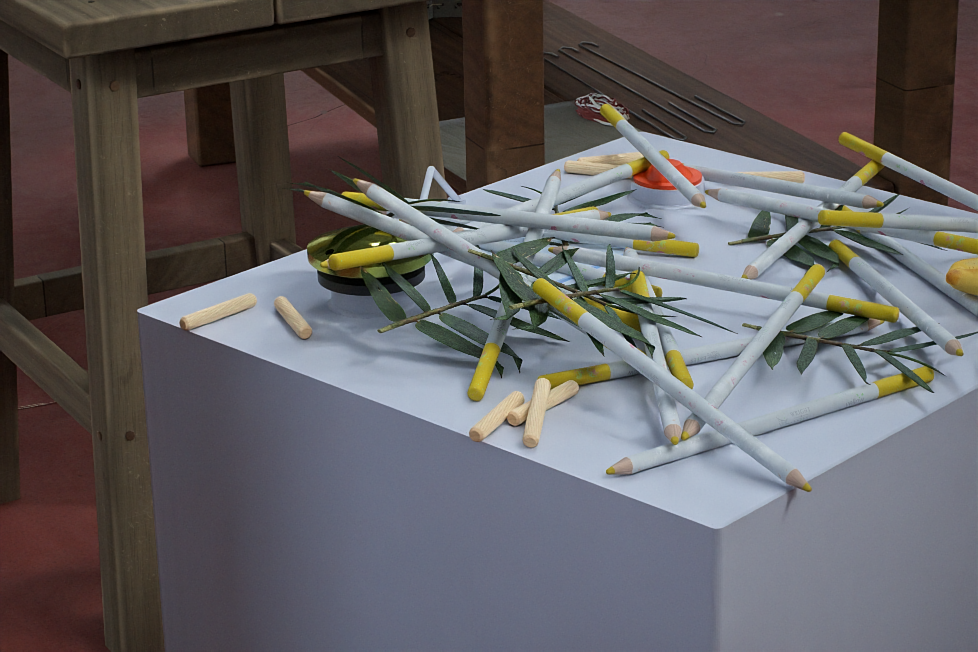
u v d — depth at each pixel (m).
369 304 1.277
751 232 1.387
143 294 1.727
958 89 3.191
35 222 2.760
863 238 1.359
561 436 1.130
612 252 1.263
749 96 3.180
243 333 1.262
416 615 1.200
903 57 2.157
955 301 1.283
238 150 2.089
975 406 1.177
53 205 2.816
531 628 1.141
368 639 1.234
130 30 1.640
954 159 2.908
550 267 1.230
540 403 1.136
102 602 1.816
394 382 1.196
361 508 1.206
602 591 1.098
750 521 1.052
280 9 1.695
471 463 1.137
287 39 1.744
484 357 1.185
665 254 1.362
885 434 1.125
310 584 1.255
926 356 1.212
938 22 2.152
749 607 1.069
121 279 1.715
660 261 1.351
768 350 1.190
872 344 1.202
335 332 1.260
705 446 1.106
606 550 1.088
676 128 2.376
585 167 1.496
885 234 1.331
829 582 1.115
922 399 1.162
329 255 1.269
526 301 1.179
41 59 1.767
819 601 1.112
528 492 1.114
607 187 1.476
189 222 2.748
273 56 1.742
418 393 1.182
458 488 1.149
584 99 2.412
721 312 1.275
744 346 1.214
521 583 1.136
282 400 1.227
